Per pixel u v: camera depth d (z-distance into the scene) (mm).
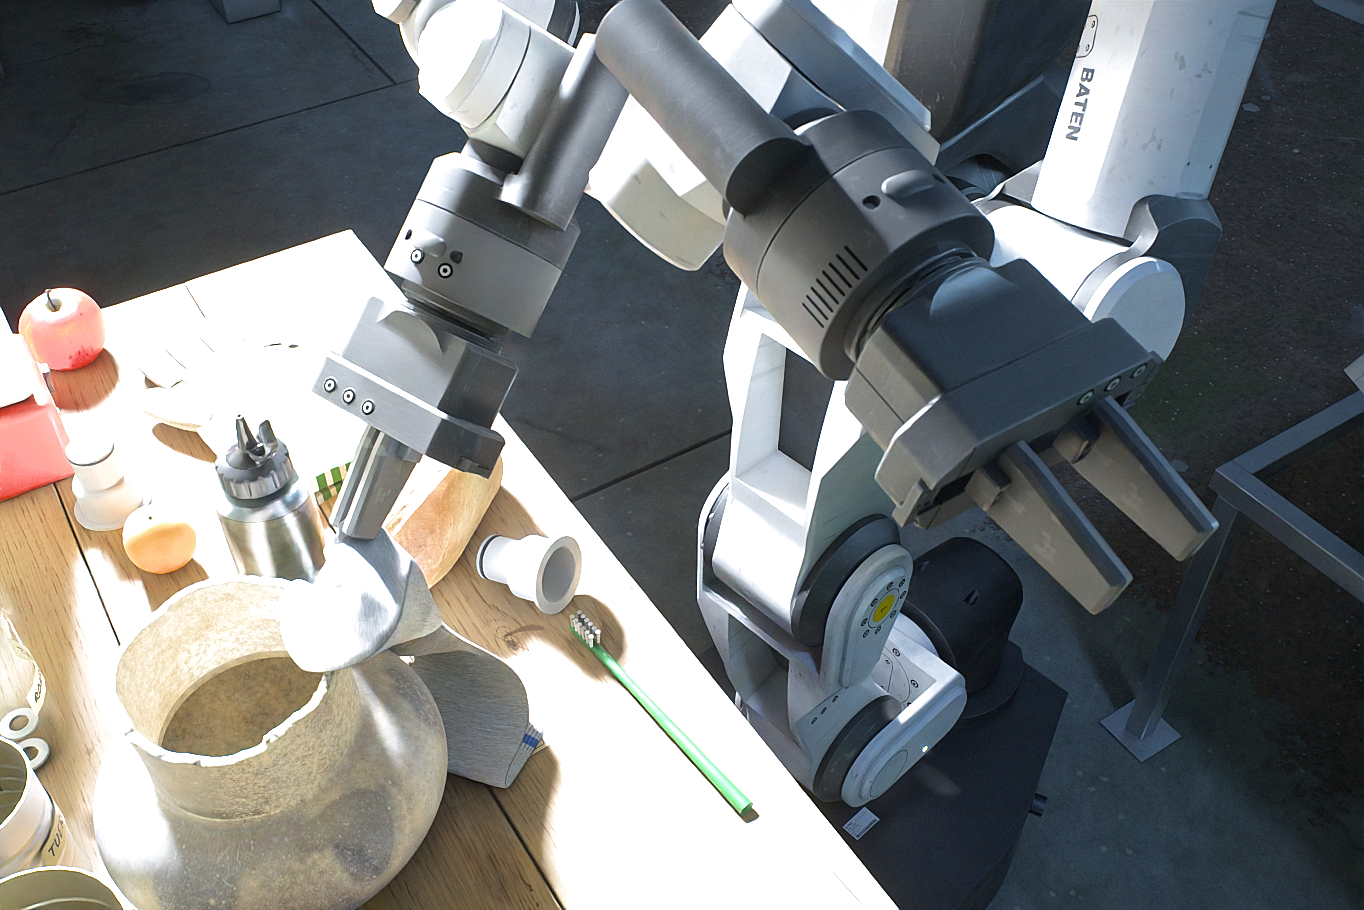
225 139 3055
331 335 1155
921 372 461
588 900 763
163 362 1091
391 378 697
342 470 1002
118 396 1096
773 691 1444
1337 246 2722
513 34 669
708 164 493
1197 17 653
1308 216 2805
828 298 488
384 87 3246
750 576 1209
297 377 1082
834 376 528
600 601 930
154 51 3385
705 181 533
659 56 506
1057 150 713
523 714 844
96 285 2632
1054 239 706
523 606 927
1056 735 1839
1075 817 1744
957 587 1570
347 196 2873
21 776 741
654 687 875
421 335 692
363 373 703
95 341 1107
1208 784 1780
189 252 2717
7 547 970
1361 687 1898
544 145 655
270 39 3434
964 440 443
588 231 2770
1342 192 2875
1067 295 680
